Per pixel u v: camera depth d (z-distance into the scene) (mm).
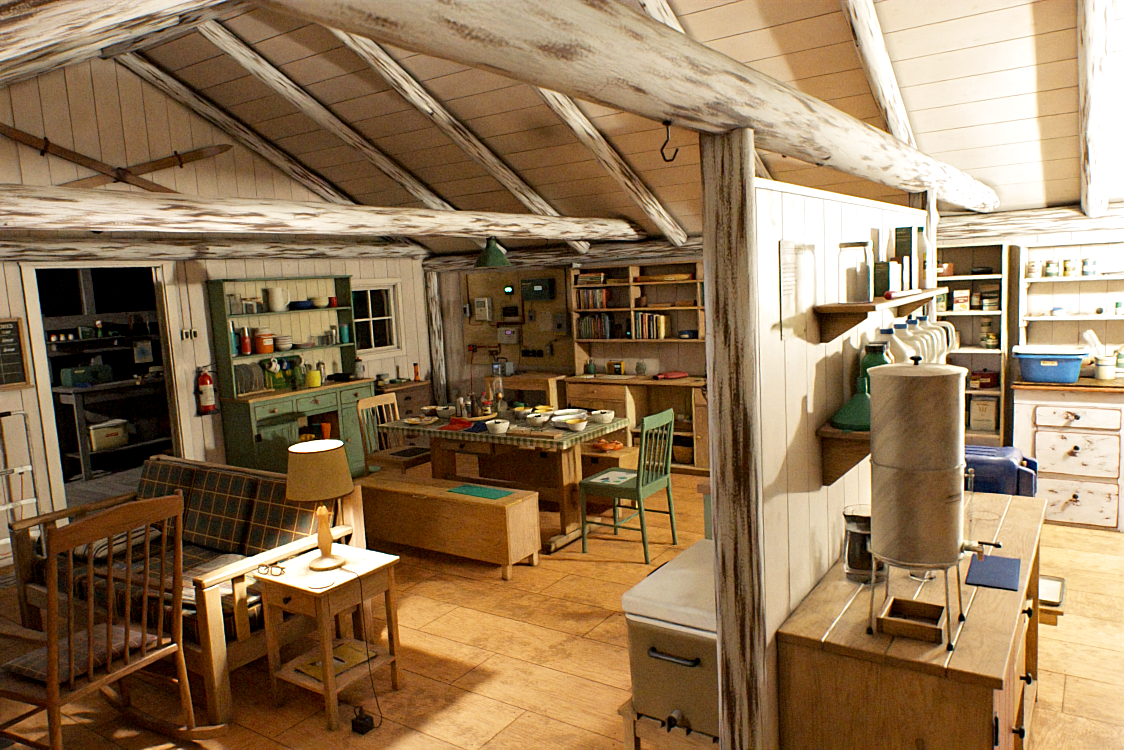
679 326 6969
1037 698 3061
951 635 1934
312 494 3124
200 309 6377
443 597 4362
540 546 4770
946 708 1806
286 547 3440
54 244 5358
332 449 3168
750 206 1730
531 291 7695
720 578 1844
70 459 8039
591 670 3470
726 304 1748
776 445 1985
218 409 6411
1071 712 2973
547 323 7740
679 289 6922
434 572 4747
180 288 6236
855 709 1926
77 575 3838
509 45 1033
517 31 1027
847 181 5520
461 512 4681
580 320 7289
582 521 4911
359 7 845
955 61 4244
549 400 7262
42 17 1810
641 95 1345
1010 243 5404
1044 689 3137
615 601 4187
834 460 2289
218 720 3157
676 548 4937
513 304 7947
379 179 7010
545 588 4412
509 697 3283
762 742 1879
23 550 4067
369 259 7821
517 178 6362
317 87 5800
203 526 4092
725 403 1778
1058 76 4195
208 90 6170
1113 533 4807
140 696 3459
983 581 2234
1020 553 2438
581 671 3466
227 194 6548
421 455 5896
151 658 2907
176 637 2992
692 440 6957
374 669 3274
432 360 8534
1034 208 5366
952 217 5569
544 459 5889
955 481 1854
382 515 5079
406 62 5279
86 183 5630
